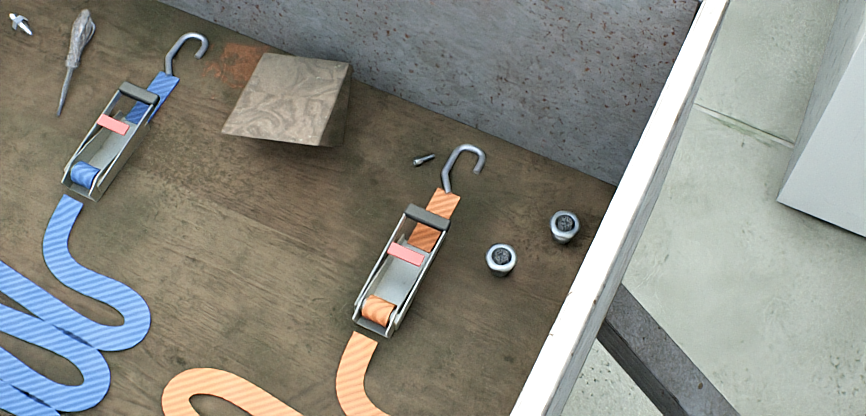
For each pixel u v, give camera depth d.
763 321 1.506
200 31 1.230
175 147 1.153
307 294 1.071
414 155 1.153
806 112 1.654
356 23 1.114
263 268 1.084
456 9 1.027
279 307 1.064
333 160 1.148
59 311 1.051
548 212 1.123
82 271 1.074
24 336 1.037
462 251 1.098
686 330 1.498
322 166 1.144
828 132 1.423
